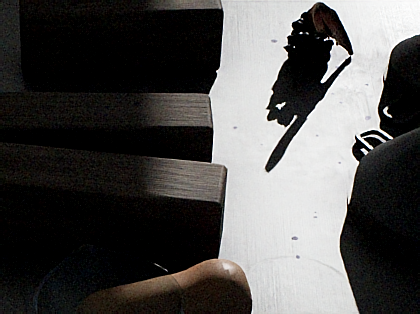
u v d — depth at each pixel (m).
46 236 0.999
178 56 1.222
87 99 1.067
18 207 0.986
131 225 0.977
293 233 1.036
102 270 0.998
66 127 1.035
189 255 0.986
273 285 0.984
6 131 1.036
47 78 1.227
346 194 1.079
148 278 0.990
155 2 1.204
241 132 1.154
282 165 1.113
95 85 1.217
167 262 0.995
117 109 1.055
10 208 0.988
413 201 1.001
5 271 0.996
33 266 1.001
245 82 1.223
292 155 1.125
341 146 1.136
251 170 1.106
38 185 0.971
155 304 0.898
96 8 1.194
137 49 1.214
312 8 1.207
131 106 1.058
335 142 1.141
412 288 0.982
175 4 1.201
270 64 1.250
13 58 1.257
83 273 0.995
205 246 0.978
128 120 1.041
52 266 1.001
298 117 1.174
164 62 1.225
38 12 1.188
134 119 1.043
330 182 1.093
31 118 1.043
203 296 0.900
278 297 0.973
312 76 1.232
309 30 1.228
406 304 0.967
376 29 1.307
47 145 1.045
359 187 1.045
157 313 0.898
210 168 0.988
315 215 1.055
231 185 1.089
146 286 0.908
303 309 0.962
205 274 0.908
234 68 1.243
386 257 1.012
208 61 1.228
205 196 0.959
